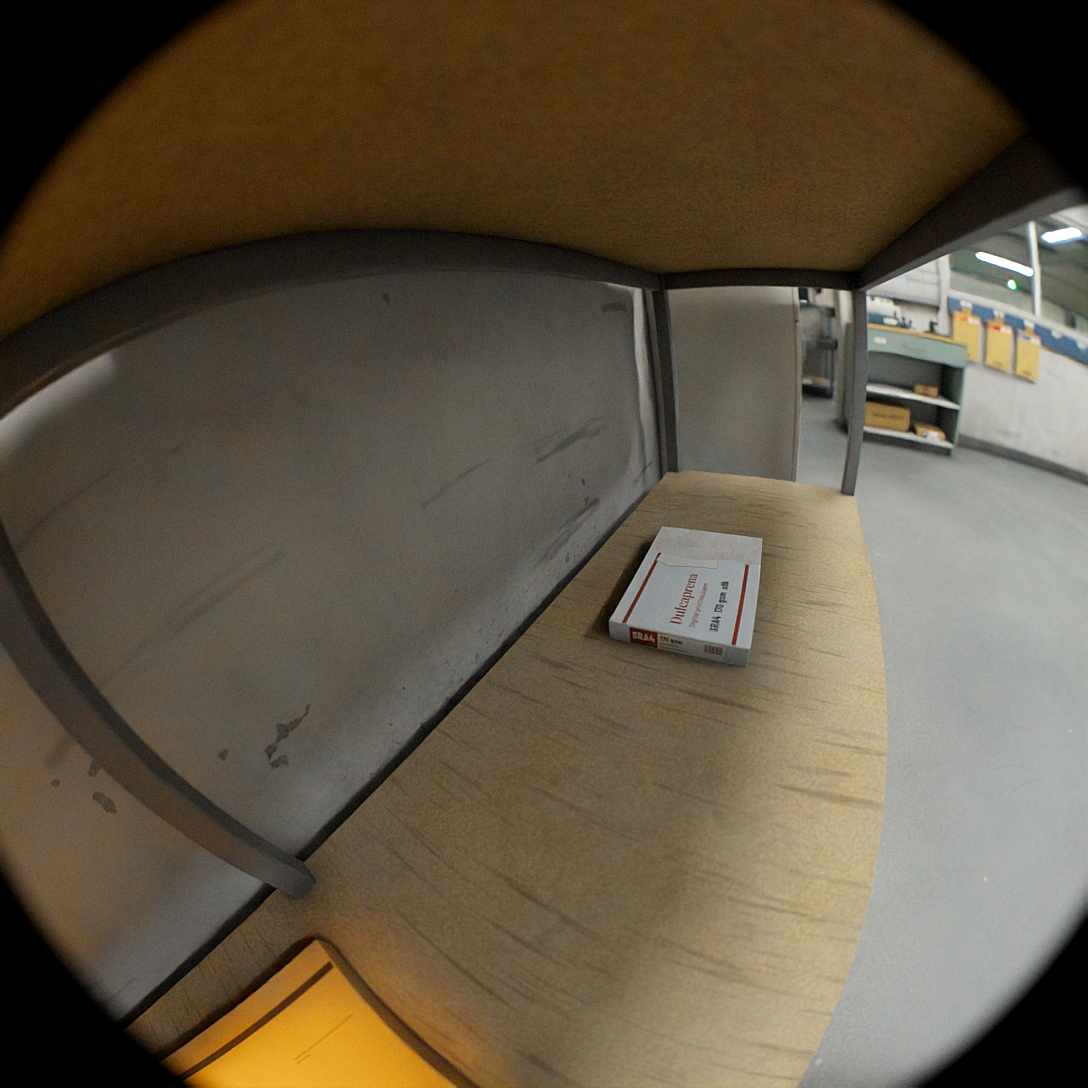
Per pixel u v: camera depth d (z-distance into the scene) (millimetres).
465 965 226
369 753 500
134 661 215
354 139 117
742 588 600
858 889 204
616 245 538
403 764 457
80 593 162
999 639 534
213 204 105
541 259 485
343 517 431
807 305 2881
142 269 110
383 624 507
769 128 132
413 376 475
